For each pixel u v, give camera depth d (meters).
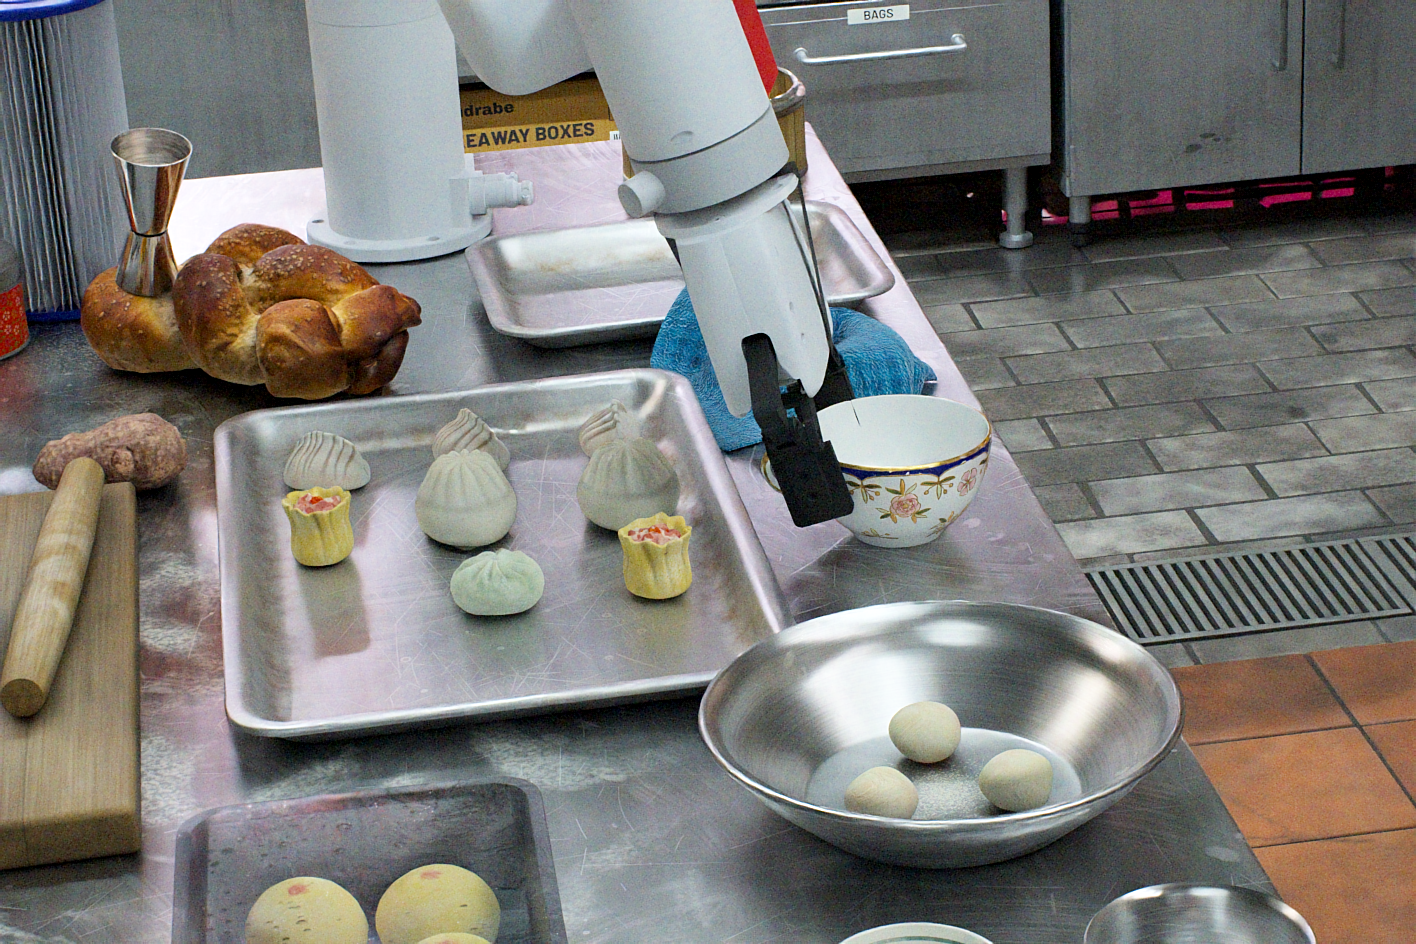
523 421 1.796
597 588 1.595
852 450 1.667
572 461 1.749
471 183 2.097
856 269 1.977
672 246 1.599
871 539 1.620
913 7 4.324
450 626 1.563
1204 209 4.646
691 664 1.510
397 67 2.040
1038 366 4.108
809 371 1.562
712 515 1.643
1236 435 3.858
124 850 1.369
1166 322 4.226
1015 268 4.460
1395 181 4.722
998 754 1.361
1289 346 4.122
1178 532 3.611
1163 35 4.373
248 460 1.757
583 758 1.430
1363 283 4.327
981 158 4.420
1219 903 1.110
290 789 1.418
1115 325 4.226
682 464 1.721
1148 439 3.870
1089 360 4.116
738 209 1.550
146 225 1.877
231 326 1.846
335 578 1.623
